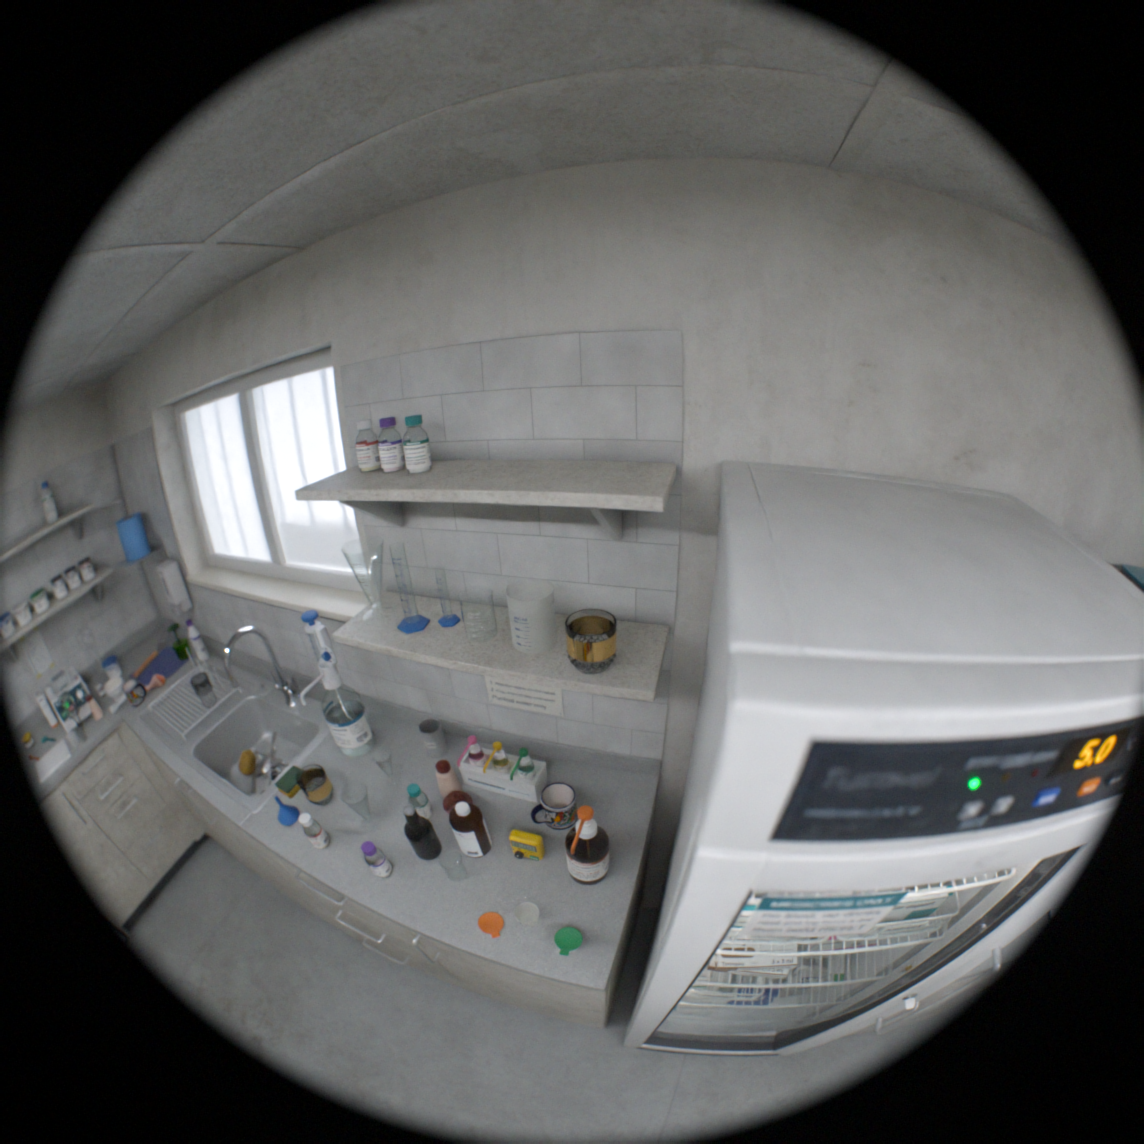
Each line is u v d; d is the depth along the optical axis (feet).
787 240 1.979
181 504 4.815
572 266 2.382
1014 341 1.687
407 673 4.146
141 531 4.685
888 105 0.851
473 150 1.749
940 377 1.995
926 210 1.574
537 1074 2.743
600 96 1.277
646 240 2.208
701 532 2.843
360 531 3.637
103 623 4.788
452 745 4.171
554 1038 3.232
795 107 1.142
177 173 0.915
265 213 1.816
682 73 1.033
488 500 2.308
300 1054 2.318
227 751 4.184
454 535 3.345
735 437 2.549
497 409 2.862
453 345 2.756
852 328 2.077
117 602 5.107
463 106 1.259
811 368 2.252
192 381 3.617
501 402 2.835
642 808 3.443
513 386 2.771
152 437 4.218
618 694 2.579
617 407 2.654
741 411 2.478
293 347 3.107
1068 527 1.936
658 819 4.089
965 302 1.736
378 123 1.257
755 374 2.367
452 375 2.845
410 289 2.681
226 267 2.455
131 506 5.093
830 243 1.904
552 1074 2.749
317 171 1.528
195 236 1.662
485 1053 2.977
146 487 4.679
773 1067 2.452
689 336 2.386
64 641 3.921
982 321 1.737
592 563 3.120
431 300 2.682
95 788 3.146
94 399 4.163
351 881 2.684
